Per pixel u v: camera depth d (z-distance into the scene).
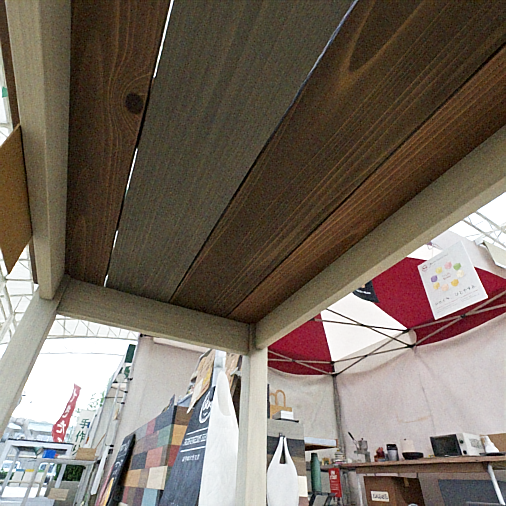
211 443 0.840
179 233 0.414
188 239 0.423
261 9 0.218
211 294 0.539
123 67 0.252
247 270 0.476
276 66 0.247
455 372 3.389
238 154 0.313
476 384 3.196
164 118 0.285
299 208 0.369
